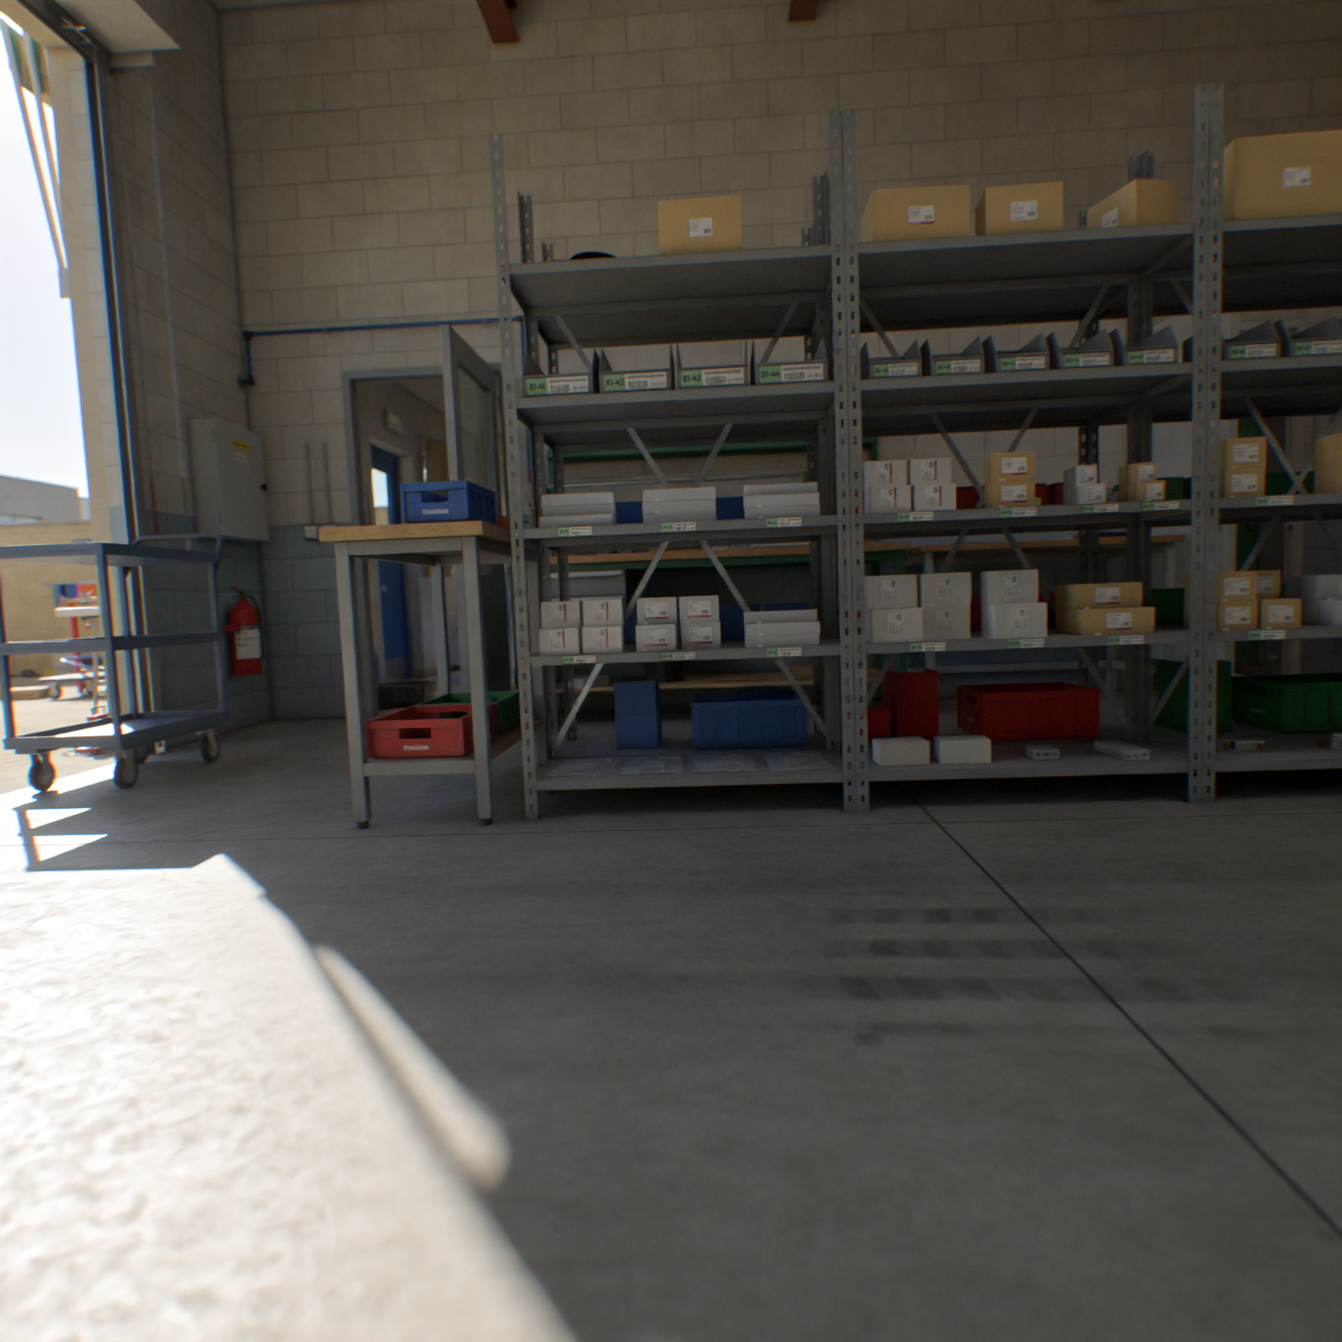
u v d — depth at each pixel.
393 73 5.195
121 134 4.315
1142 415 2.871
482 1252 0.900
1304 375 2.702
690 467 5.301
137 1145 1.107
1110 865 2.057
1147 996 1.399
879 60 5.049
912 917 1.778
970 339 5.154
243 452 5.058
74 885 2.218
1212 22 4.941
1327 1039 1.249
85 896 2.125
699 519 2.685
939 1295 0.822
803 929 1.736
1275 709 3.060
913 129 5.071
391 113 5.215
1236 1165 0.988
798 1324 0.796
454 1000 1.482
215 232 5.116
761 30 5.068
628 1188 0.990
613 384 2.612
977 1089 1.158
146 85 4.524
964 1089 1.159
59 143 4.144
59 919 1.967
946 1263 0.861
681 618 2.719
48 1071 1.299
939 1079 1.185
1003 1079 1.179
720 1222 0.930
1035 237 2.495
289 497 5.444
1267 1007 1.348
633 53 5.116
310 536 5.410
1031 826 2.417
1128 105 5.001
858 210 5.125
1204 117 2.442
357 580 5.454
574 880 2.101
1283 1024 1.295
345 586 2.619
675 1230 0.921
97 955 1.745
